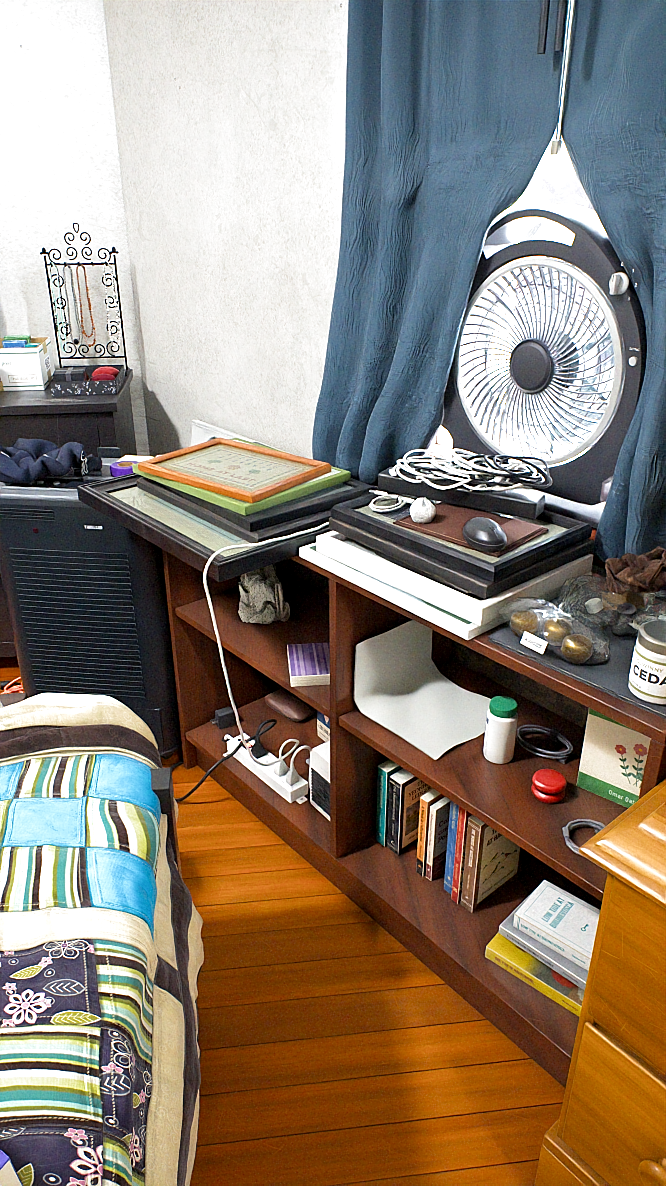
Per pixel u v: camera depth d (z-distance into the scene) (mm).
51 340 2633
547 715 1583
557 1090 1422
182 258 2335
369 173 1615
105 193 2468
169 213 2318
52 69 2318
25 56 2298
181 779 2160
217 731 2145
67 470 1912
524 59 1296
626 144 1236
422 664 1689
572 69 1273
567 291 1355
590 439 1400
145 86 2229
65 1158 749
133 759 1273
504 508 1415
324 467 1667
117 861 1072
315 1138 1352
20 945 938
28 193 2446
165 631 2027
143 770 1261
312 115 1799
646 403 1252
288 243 1979
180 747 2282
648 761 1053
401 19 1438
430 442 1667
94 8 2268
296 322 2042
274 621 1922
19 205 2457
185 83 2096
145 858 1112
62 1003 873
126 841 1108
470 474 1419
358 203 1640
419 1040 1505
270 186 1968
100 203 2478
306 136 1831
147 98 2238
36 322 2605
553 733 1502
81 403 2263
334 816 1692
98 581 1941
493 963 1510
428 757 1470
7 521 1907
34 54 2299
